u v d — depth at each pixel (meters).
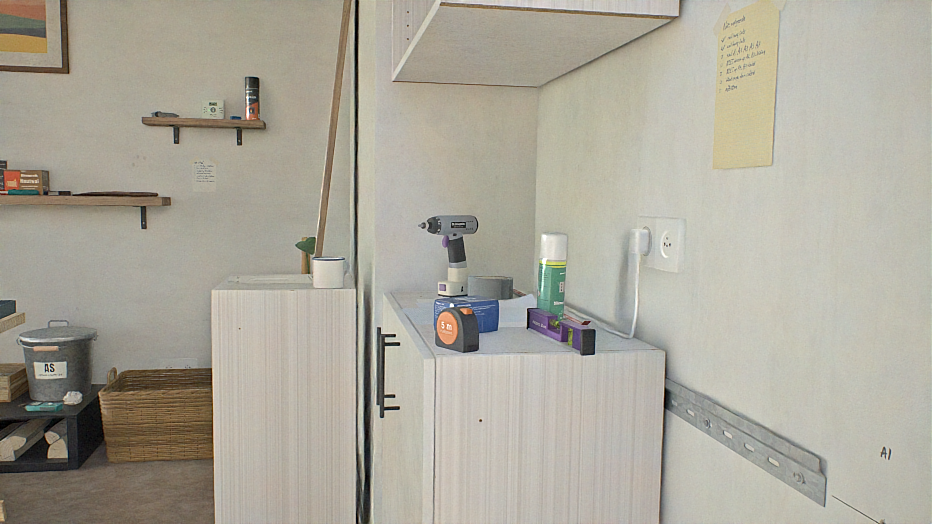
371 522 2.116
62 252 3.507
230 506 2.047
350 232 3.659
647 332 1.329
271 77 3.597
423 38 1.372
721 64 1.076
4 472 3.063
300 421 2.059
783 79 0.935
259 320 2.015
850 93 0.817
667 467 1.253
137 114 3.508
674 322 1.227
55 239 3.497
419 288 1.991
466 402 1.179
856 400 0.809
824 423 0.860
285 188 3.655
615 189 1.473
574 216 1.713
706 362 1.125
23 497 2.829
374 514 2.026
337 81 2.761
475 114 1.974
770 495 0.965
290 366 2.040
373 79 1.990
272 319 2.020
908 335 0.737
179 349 3.638
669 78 1.242
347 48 3.645
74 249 3.515
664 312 1.263
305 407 2.057
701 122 1.138
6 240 3.461
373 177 1.999
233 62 3.561
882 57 0.770
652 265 1.287
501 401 1.189
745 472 1.022
